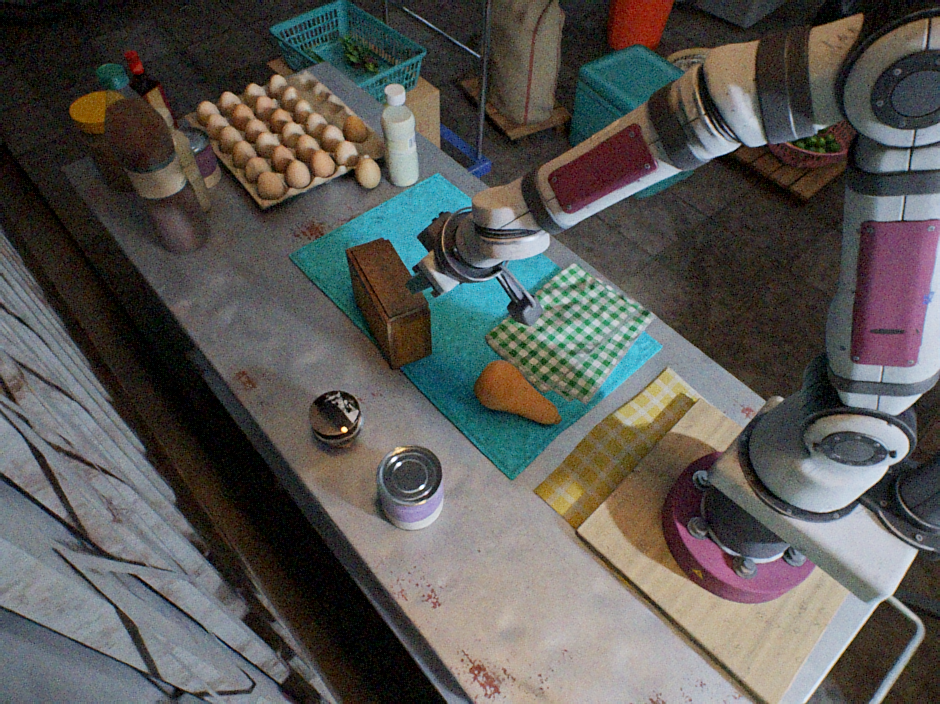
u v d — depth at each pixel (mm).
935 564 1557
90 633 269
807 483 560
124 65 2657
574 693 684
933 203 361
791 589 708
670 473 817
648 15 2674
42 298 1075
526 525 789
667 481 811
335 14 2949
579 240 2155
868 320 435
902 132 329
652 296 2022
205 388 1694
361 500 801
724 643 702
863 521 593
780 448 579
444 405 879
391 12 2982
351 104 1277
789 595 734
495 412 876
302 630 1533
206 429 1833
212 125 1145
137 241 1043
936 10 291
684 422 861
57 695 232
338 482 813
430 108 1874
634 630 723
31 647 238
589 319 969
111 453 662
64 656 261
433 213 1098
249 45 2775
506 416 873
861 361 456
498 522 790
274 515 1574
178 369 1804
